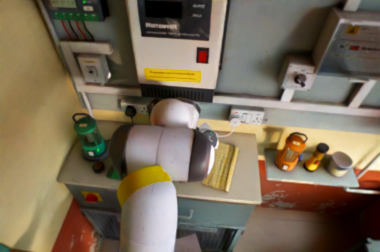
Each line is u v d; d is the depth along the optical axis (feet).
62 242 3.891
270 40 2.826
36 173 3.123
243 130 4.122
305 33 2.715
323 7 2.487
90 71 3.160
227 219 3.854
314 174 4.057
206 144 1.613
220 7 2.276
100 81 3.331
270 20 2.653
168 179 1.547
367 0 2.386
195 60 2.739
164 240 1.492
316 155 3.814
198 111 2.967
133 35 2.587
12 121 2.641
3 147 2.546
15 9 2.523
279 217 6.048
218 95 3.442
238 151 3.900
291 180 3.996
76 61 3.261
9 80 2.545
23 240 2.967
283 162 3.936
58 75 3.410
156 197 1.409
